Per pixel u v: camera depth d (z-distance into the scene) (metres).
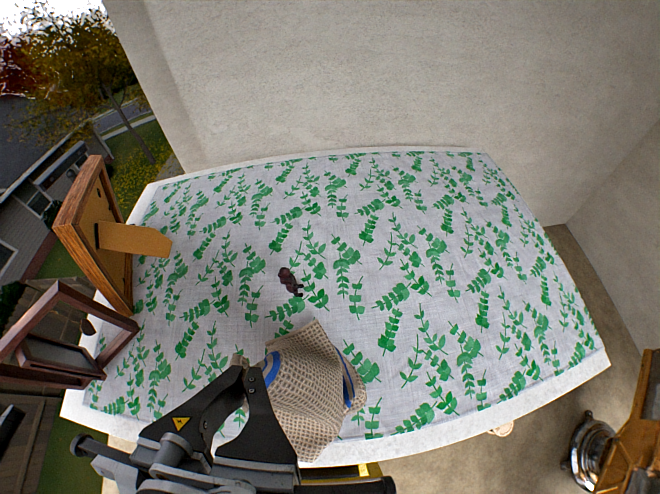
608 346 0.789
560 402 0.699
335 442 0.282
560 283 0.401
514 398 0.284
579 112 0.605
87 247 0.262
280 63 0.523
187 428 0.085
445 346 0.364
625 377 0.657
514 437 0.663
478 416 0.280
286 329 0.404
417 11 0.412
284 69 0.540
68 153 0.340
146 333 0.391
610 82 0.467
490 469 0.601
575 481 0.454
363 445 0.277
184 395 0.321
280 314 0.422
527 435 0.652
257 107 0.627
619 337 0.798
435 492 0.586
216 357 0.370
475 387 0.310
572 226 1.309
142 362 0.352
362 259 0.484
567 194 1.074
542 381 0.288
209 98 0.569
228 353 0.376
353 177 0.639
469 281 0.435
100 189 0.363
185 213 0.601
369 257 0.486
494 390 0.300
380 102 0.652
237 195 0.626
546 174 0.926
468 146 0.799
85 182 0.279
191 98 0.554
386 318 0.407
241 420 0.303
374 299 0.431
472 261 0.462
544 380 0.288
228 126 0.662
